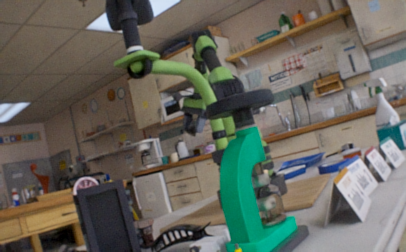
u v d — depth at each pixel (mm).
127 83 5224
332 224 515
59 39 3371
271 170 889
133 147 5179
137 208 5307
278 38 3501
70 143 6325
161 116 4313
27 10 2628
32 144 6639
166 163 4109
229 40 4097
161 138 4865
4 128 6259
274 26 3737
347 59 3174
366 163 768
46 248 5707
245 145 474
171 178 3999
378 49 3090
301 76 3592
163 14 3510
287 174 1222
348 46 3156
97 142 5794
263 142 899
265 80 3849
